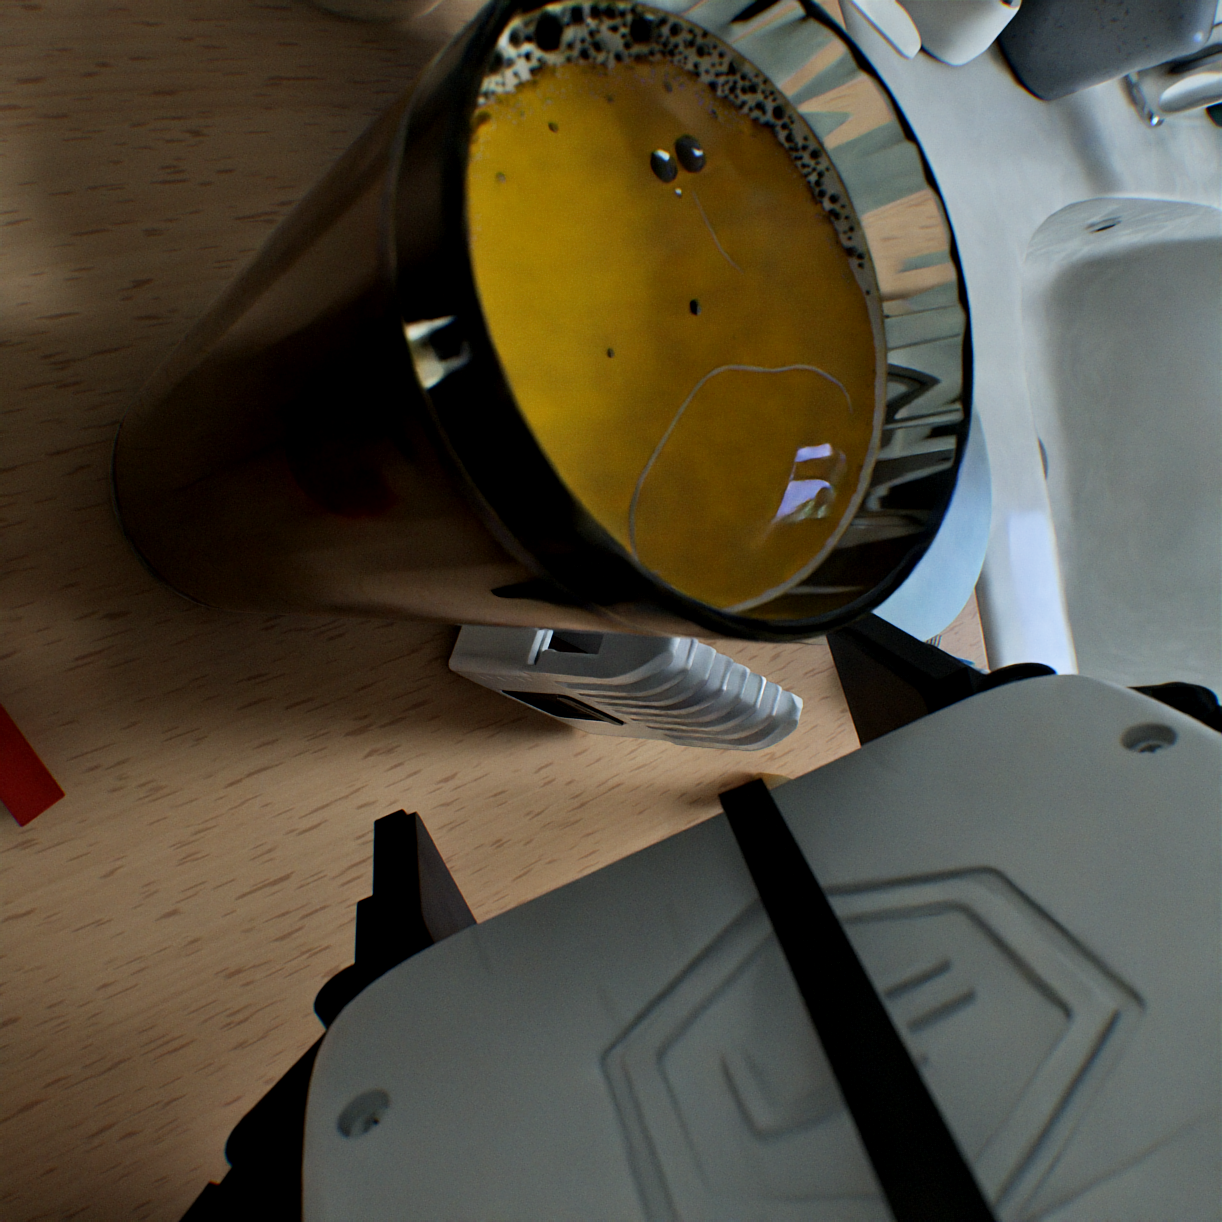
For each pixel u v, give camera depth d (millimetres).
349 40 223
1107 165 487
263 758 209
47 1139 176
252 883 207
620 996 87
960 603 314
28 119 178
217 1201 108
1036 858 83
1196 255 701
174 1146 192
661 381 98
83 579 187
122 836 190
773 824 100
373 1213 74
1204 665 670
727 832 105
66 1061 180
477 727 243
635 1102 75
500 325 87
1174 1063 58
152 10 193
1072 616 708
